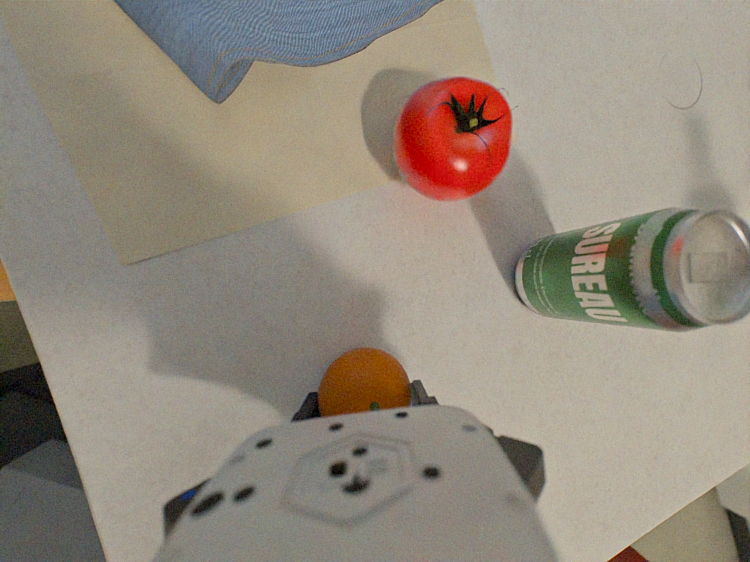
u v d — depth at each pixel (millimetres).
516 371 247
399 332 220
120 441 173
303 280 203
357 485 83
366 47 217
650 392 286
